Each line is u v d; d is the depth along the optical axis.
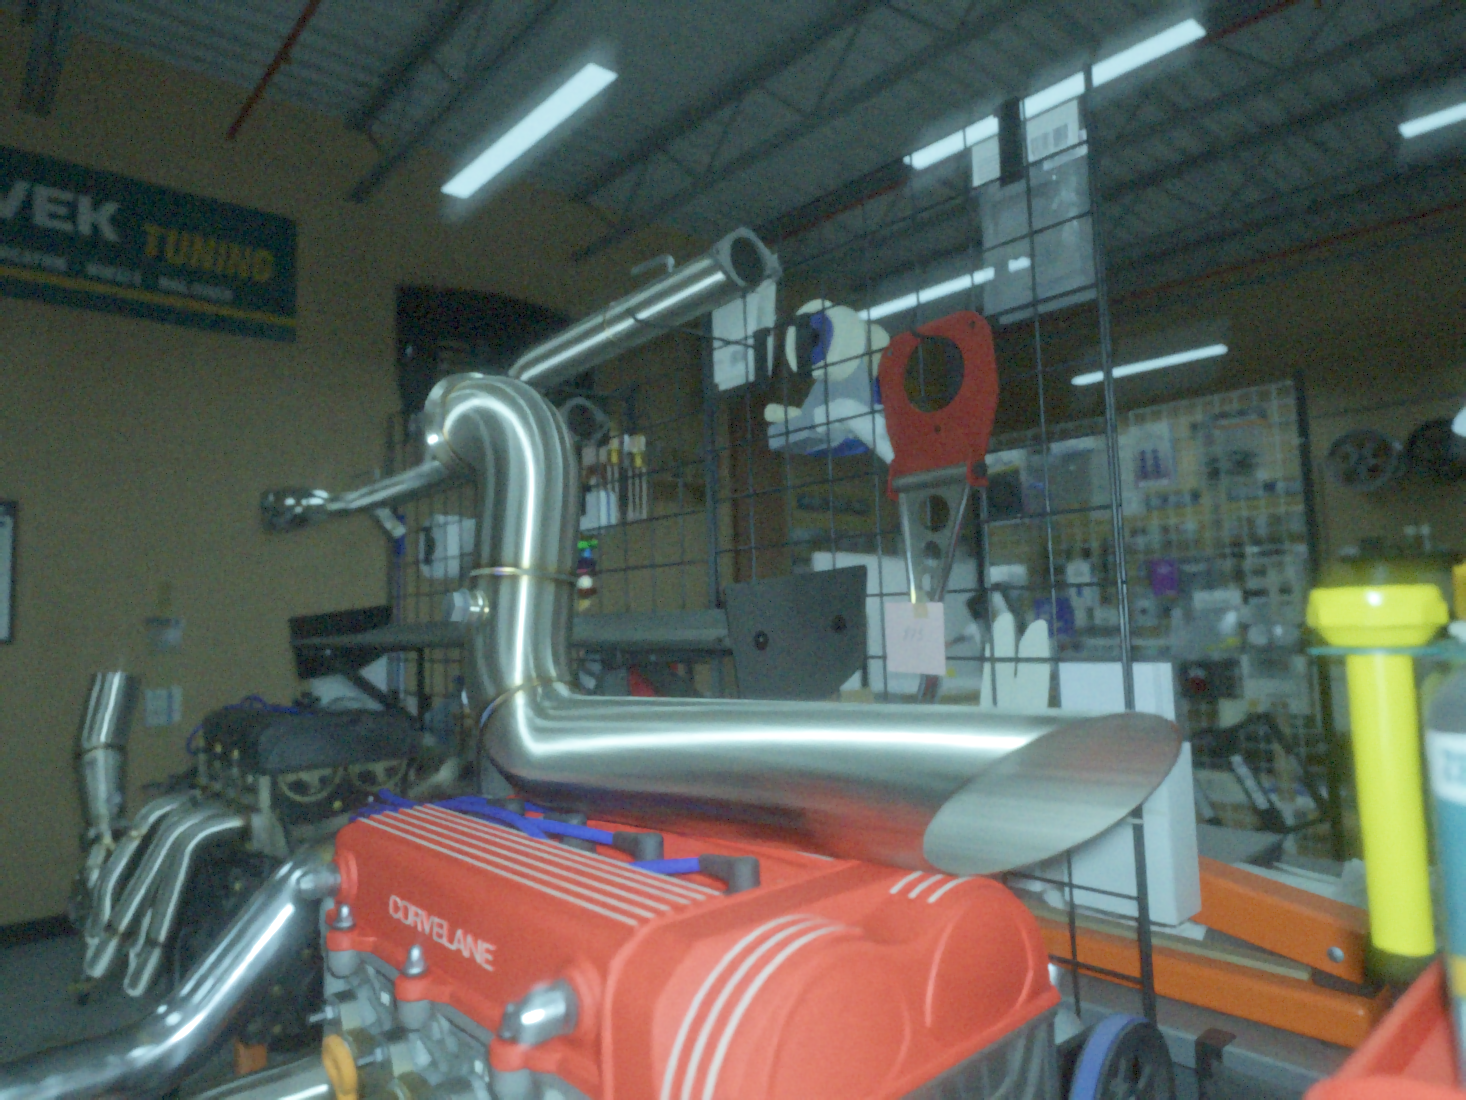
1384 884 0.378
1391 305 7.002
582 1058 0.438
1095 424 8.729
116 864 1.567
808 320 1.239
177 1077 0.874
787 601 1.027
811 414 1.324
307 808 1.487
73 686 4.163
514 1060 0.448
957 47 3.964
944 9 4.446
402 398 5.259
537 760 0.669
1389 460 6.980
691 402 6.778
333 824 1.514
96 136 4.399
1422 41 4.788
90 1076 0.825
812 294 7.784
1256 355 7.698
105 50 4.454
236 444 4.698
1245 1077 0.817
